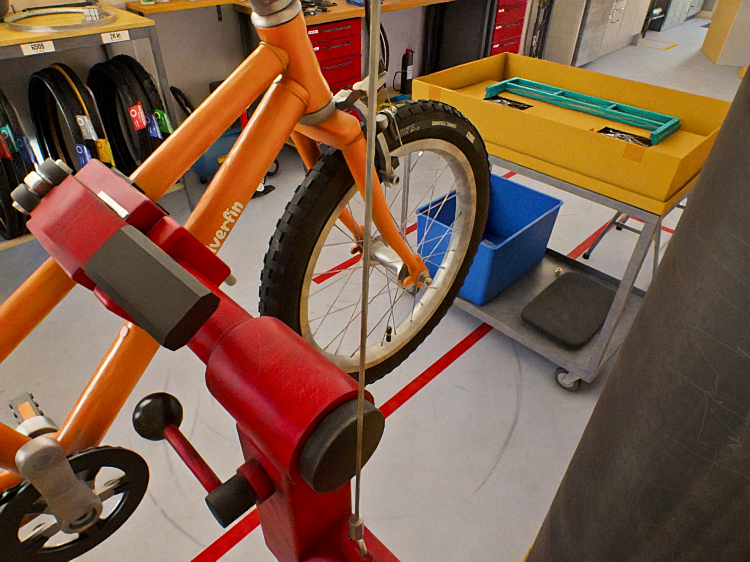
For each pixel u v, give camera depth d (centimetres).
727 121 6.9
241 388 24.8
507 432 171.4
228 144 294.2
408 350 84.5
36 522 144.0
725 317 6.5
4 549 40.7
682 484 7.7
